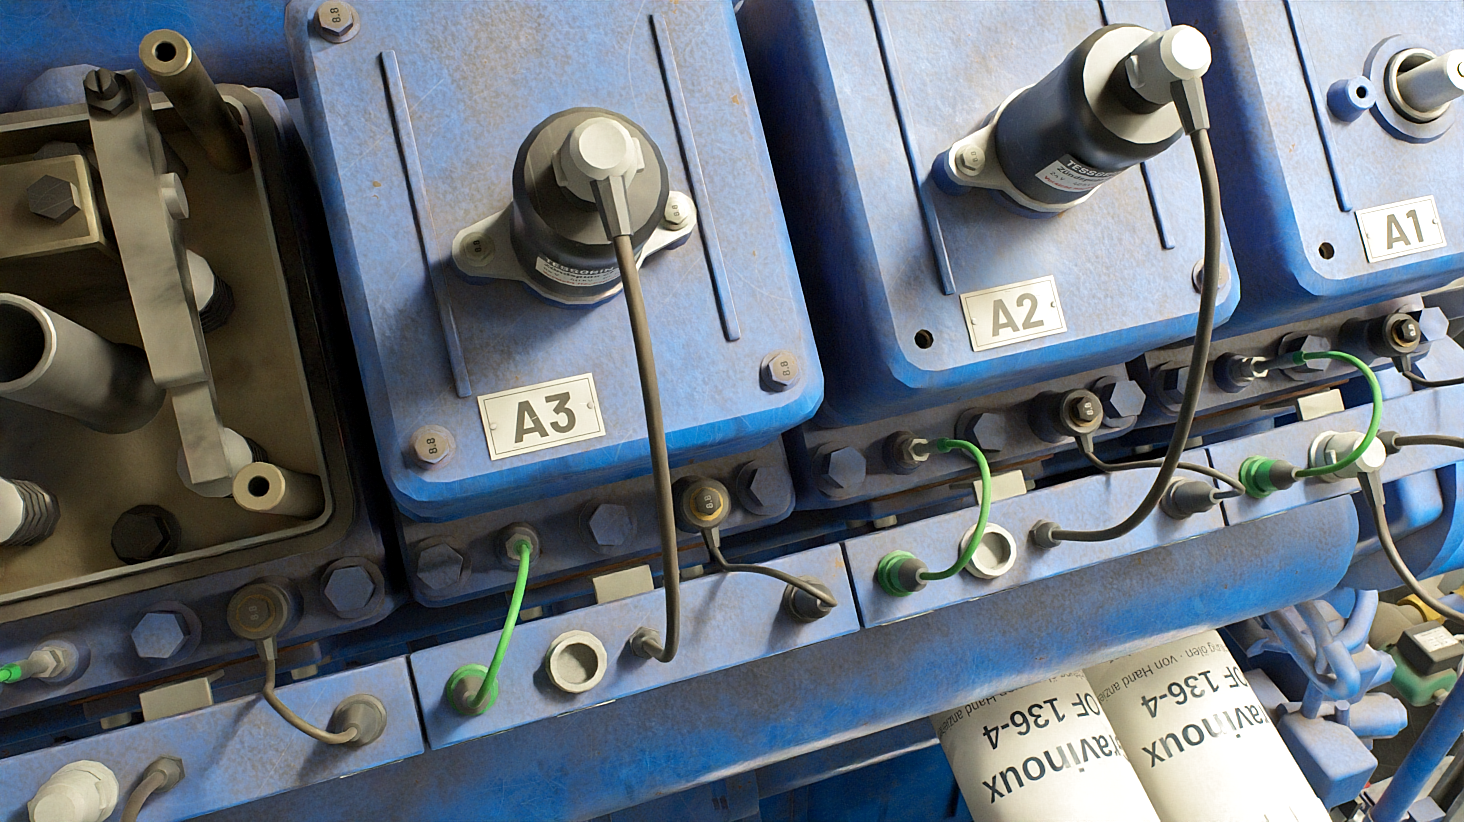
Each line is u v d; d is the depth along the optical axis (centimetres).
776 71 58.0
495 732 55.9
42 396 46.6
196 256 54.3
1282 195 58.7
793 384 51.6
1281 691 108.2
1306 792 91.1
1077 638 76.0
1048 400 67.6
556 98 50.8
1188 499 62.8
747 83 53.2
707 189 51.9
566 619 57.1
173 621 56.0
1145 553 77.1
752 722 70.3
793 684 70.8
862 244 53.5
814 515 96.0
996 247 54.7
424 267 48.8
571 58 51.2
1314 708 99.7
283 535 56.0
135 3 62.1
